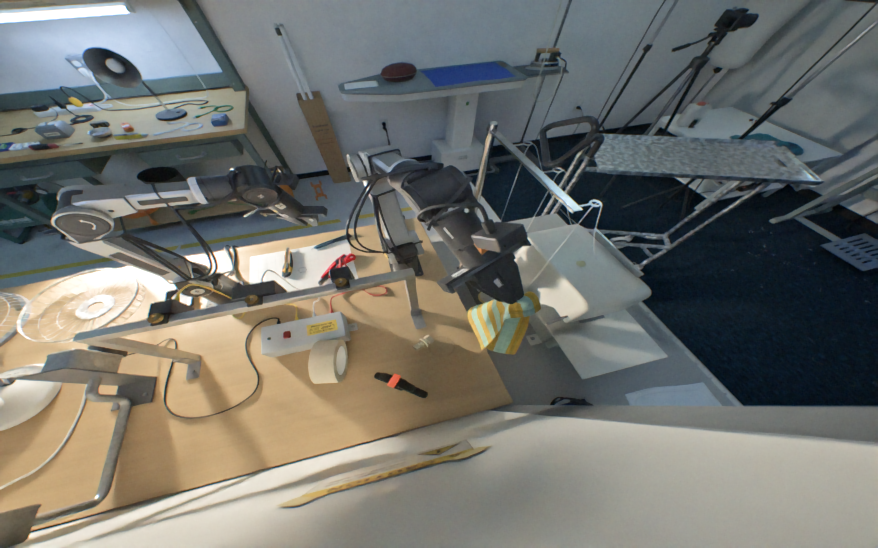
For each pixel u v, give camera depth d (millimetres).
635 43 2154
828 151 1917
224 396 647
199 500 372
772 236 2032
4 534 394
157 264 592
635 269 640
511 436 260
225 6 1476
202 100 1666
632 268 647
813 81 2000
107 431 609
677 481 97
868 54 1773
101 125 1485
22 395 631
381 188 610
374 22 1677
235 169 514
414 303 682
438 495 147
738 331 1601
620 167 1145
